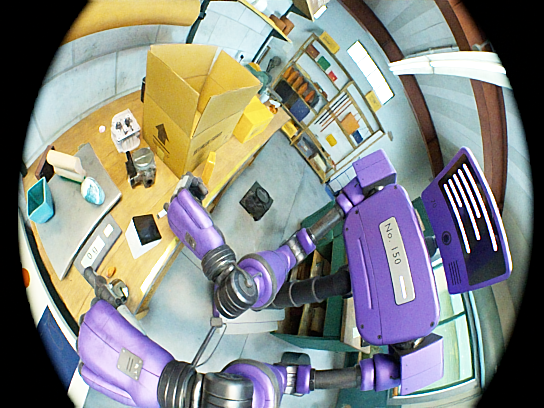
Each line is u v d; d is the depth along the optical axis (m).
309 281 0.756
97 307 0.096
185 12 0.277
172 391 0.096
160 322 0.806
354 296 0.481
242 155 0.855
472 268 0.151
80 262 0.166
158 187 0.467
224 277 0.314
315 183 3.491
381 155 0.522
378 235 0.466
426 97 1.336
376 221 0.485
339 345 0.928
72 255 0.143
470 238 0.168
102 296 0.128
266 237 1.892
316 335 1.228
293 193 2.681
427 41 0.557
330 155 3.532
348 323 0.857
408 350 0.252
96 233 0.231
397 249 0.390
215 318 0.250
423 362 0.189
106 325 0.094
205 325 1.041
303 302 0.765
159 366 0.120
